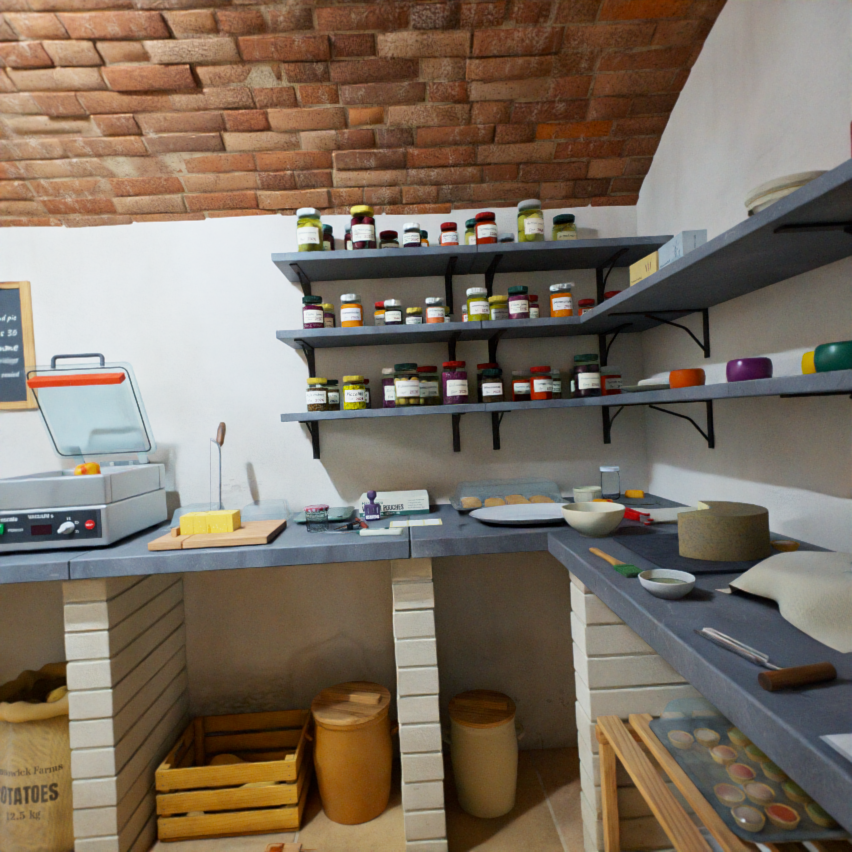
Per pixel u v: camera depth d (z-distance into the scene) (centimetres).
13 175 177.8
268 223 196.3
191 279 195.8
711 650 71.3
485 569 199.9
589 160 184.8
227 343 196.4
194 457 196.6
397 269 186.3
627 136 178.0
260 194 188.5
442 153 178.9
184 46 144.4
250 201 190.9
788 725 54.6
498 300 187.5
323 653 198.7
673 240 140.9
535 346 199.3
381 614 199.1
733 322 145.1
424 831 151.0
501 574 200.0
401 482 198.7
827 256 106.0
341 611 198.7
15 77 150.5
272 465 197.4
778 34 124.4
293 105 162.5
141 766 162.2
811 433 119.6
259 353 196.8
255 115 164.3
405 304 197.9
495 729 167.0
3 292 193.2
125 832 152.7
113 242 195.0
